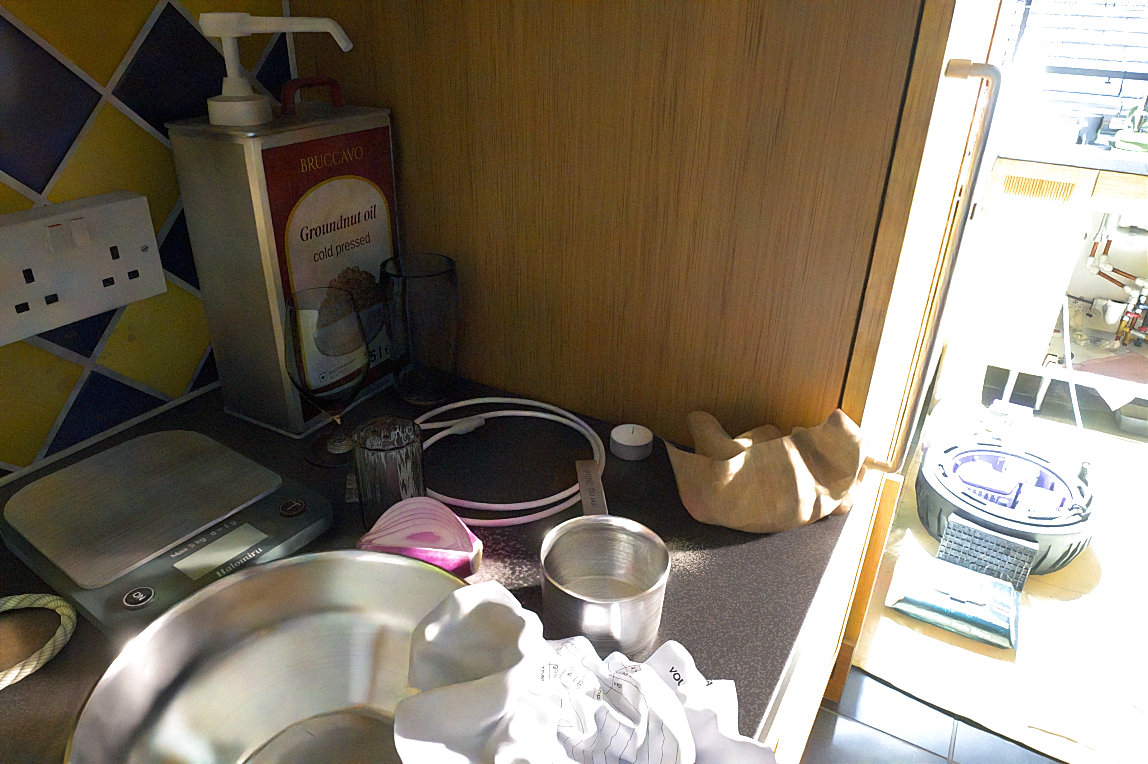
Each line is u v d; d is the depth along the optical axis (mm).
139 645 369
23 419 612
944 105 591
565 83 614
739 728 421
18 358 597
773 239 576
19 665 434
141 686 367
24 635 467
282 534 537
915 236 649
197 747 379
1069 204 2290
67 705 422
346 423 712
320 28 531
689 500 587
